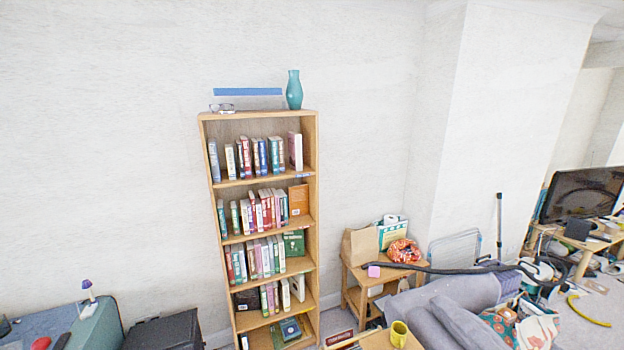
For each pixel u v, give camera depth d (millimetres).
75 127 1151
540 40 1699
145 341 1354
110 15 1079
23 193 1154
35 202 1182
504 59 1625
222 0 1214
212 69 1288
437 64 1622
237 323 1575
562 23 1730
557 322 1376
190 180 1417
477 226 2118
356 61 1574
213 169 1187
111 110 1182
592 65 2667
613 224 2432
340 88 1590
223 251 1348
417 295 1542
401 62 1701
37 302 1315
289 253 1682
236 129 1402
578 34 1833
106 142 1213
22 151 1108
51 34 1030
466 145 1745
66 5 1020
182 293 1616
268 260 1471
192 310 1545
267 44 1350
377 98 1716
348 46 1525
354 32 1512
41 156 1138
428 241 1923
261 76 1389
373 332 1525
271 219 1398
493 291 1664
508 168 2025
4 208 1145
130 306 1512
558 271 2578
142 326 1442
